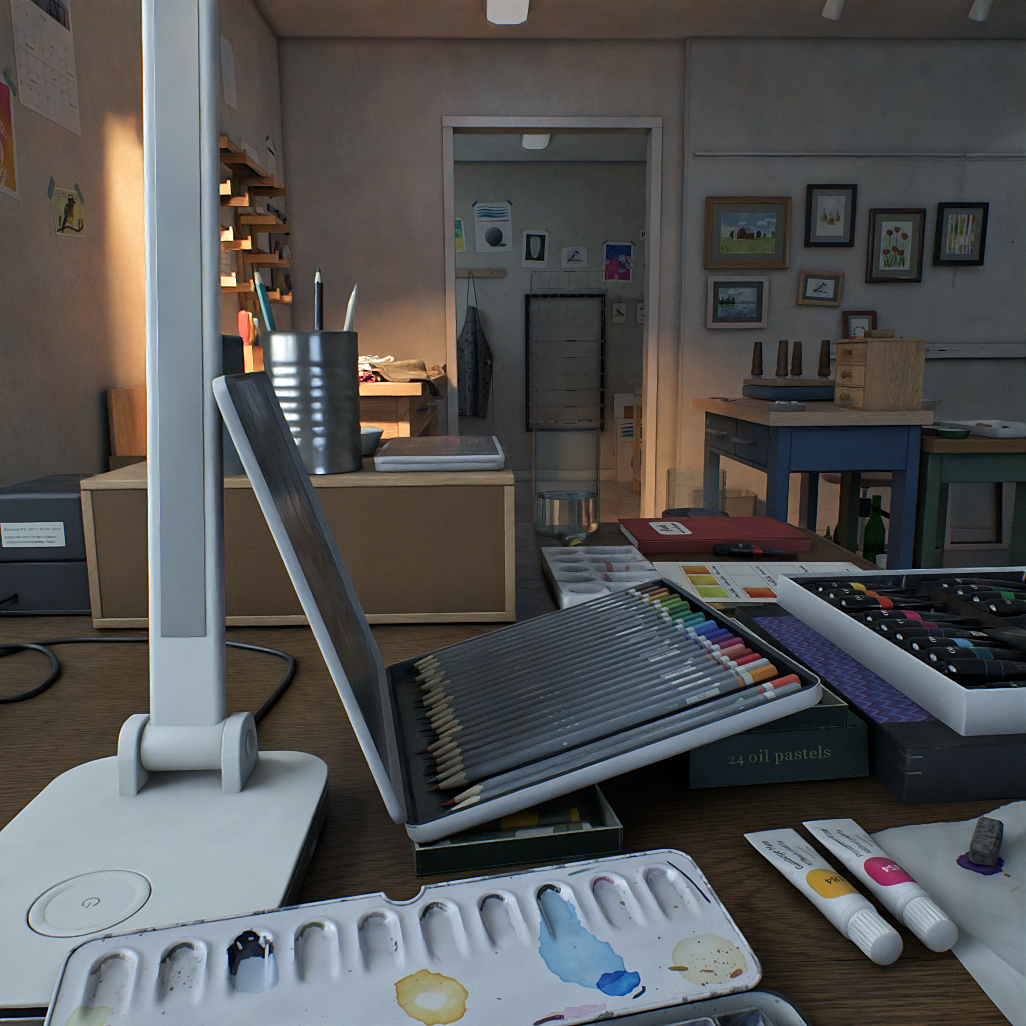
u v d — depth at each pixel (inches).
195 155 15.86
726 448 119.36
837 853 14.43
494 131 169.09
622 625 20.32
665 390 175.92
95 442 84.11
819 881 13.30
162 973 10.82
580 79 165.45
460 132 169.68
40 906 12.36
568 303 272.41
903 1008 11.39
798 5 148.86
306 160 166.01
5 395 68.38
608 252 270.25
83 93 82.48
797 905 13.54
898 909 12.86
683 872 12.78
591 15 152.67
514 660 19.96
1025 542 102.08
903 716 17.84
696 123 166.08
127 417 88.97
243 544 27.12
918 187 169.63
